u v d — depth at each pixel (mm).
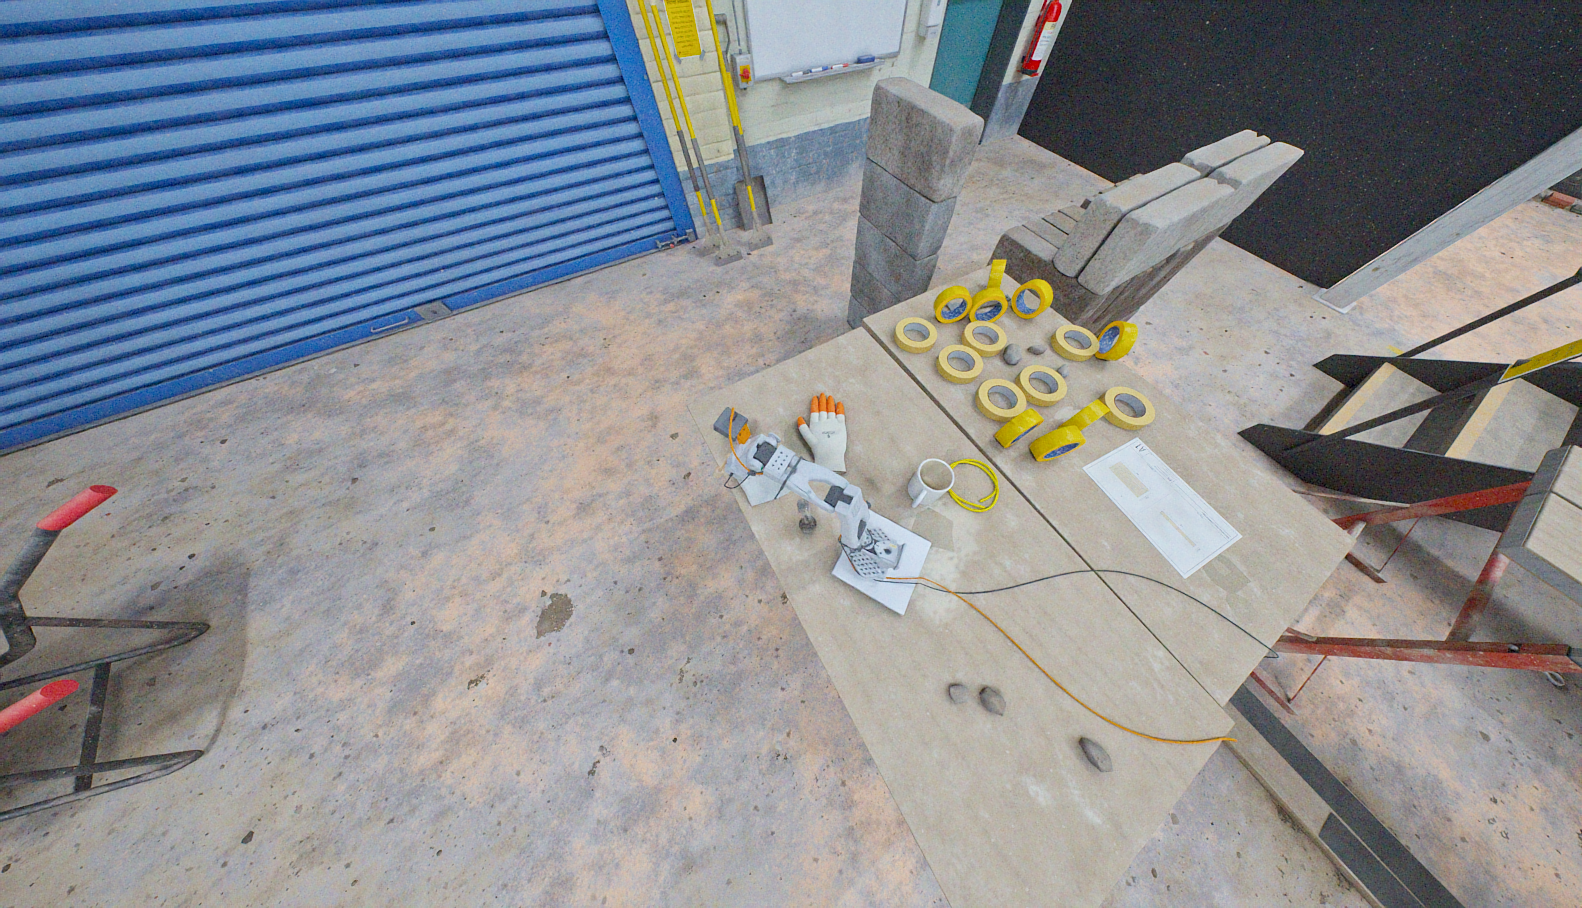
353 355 1903
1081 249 1049
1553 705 1223
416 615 1293
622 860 997
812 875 991
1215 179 1063
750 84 2022
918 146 1131
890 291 1609
